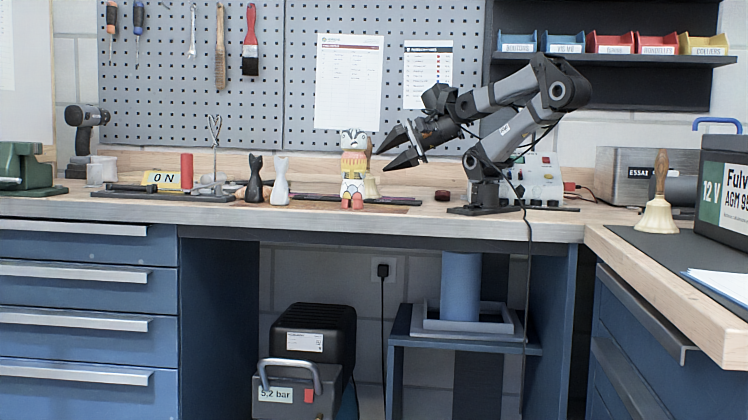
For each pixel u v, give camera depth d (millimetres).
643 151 1758
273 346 1950
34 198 1591
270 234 1583
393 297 2294
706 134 1291
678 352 814
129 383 1632
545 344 1789
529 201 1777
